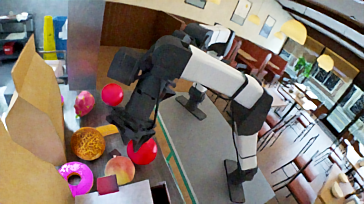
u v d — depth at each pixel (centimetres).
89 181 38.9
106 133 54.8
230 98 32.2
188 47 31.2
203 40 42.1
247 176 50.7
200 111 88.7
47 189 19.7
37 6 217.1
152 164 52.1
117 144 54.2
